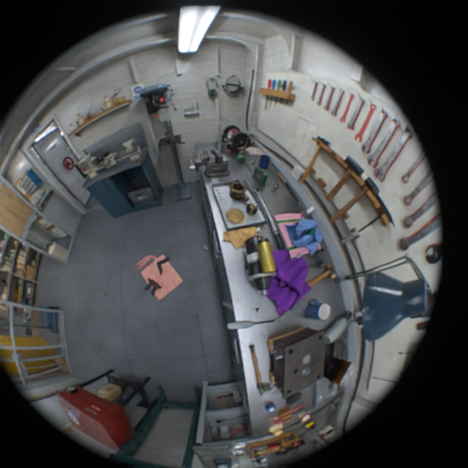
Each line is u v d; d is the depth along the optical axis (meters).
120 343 1.057
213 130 1.303
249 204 0.636
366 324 0.065
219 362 0.977
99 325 1.137
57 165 1.128
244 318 0.454
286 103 0.418
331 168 0.399
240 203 0.700
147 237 1.660
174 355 1.026
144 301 1.300
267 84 0.447
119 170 1.136
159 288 1.353
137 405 0.548
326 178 0.459
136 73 0.410
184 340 1.105
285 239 0.588
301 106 0.354
